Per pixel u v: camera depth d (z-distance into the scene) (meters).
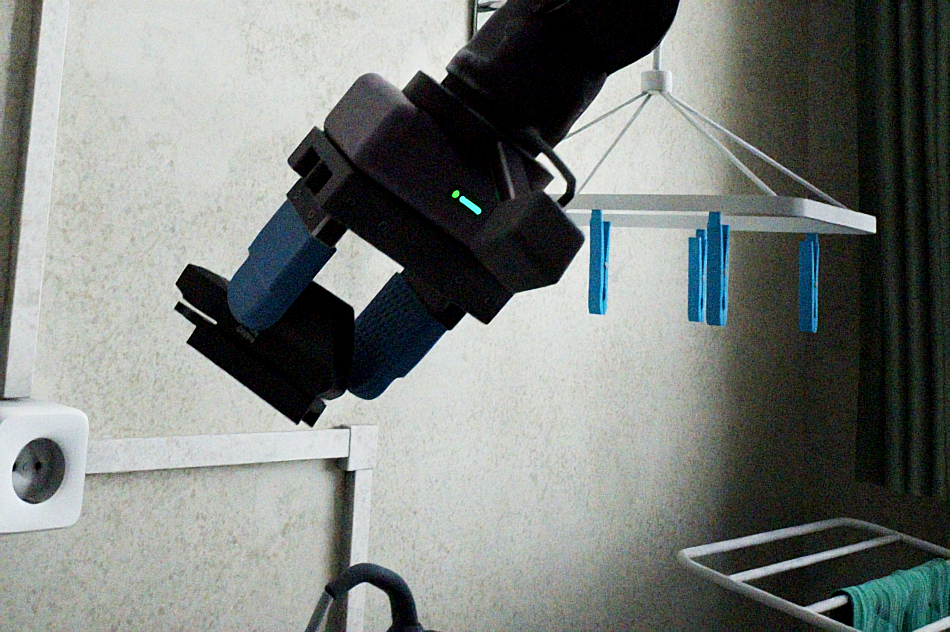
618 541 1.255
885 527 1.513
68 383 0.781
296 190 0.487
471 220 0.458
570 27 0.448
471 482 1.081
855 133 1.609
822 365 1.597
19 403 0.732
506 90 0.446
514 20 0.458
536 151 0.461
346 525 0.955
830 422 1.579
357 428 0.956
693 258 1.013
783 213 0.807
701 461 1.393
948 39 1.478
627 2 0.440
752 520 1.480
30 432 0.707
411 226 0.456
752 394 1.496
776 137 1.582
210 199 0.876
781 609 1.059
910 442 1.447
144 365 0.826
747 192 1.512
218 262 0.878
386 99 0.453
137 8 0.836
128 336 0.817
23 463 0.720
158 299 0.837
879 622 1.152
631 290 1.297
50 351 0.773
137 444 0.803
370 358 0.492
